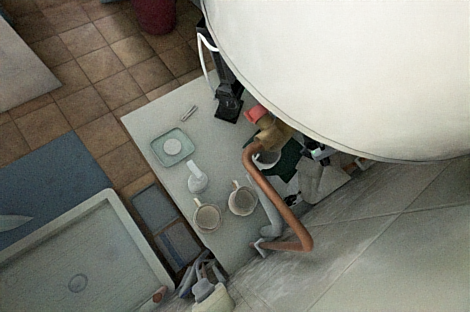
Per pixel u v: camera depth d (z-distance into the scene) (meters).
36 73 1.551
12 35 1.308
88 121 1.693
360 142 0.227
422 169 0.420
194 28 2.094
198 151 0.828
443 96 0.153
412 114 0.175
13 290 1.281
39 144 1.595
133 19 2.031
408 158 0.241
